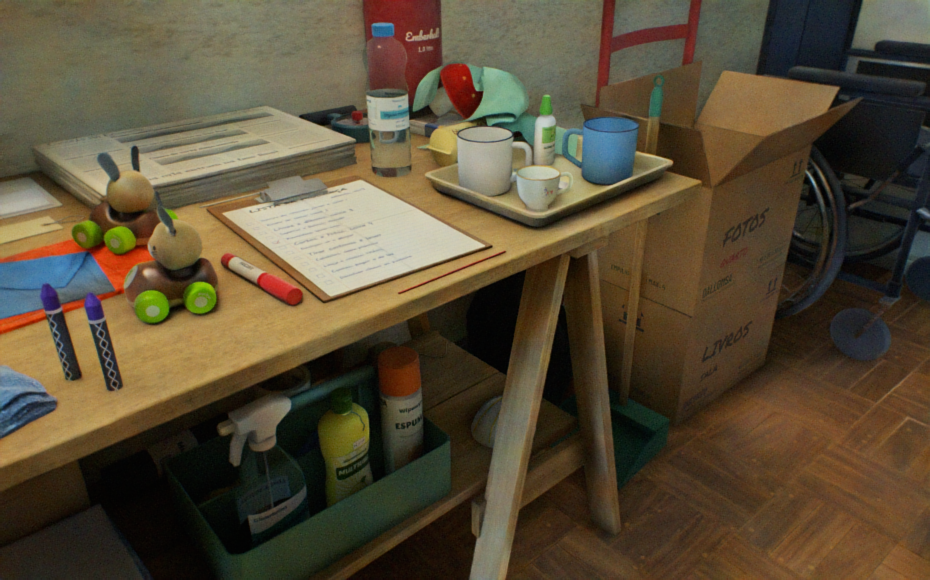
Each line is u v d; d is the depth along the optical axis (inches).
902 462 65.91
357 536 43.13
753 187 63.23
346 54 58.17
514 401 45.26
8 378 24.79
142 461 47.68
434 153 46.41
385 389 43.72
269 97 55.12
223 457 47.04
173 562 43.11
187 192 40.28
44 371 26.66
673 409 68.93
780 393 74.60
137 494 47.94
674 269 63.77
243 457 41.86
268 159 42.77
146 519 46.05
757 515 60.16
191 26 49.93
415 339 64.05
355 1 57.22
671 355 67.05
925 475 64.50
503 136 42.31
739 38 95.01
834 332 80.32
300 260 34.04
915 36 88.96
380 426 48.09
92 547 39.49
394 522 44.83
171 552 43.75
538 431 52.98
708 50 91.35
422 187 43.27
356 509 42.27
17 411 23.84
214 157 42.98
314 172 45.26
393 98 42.58
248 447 41.84
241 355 27.43
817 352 81.24
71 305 30.49
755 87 73.10
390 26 41.52
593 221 38.61
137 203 34.68
